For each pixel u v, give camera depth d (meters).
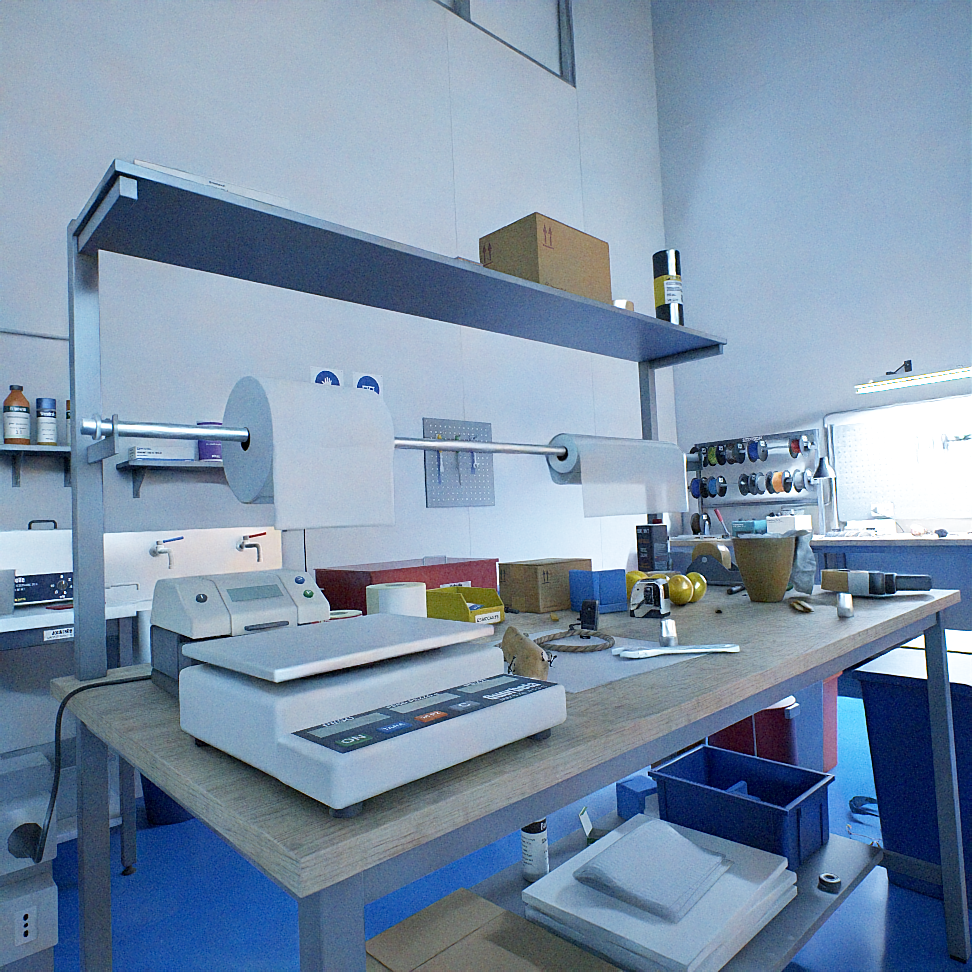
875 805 2.515
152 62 3.168
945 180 4.526
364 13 4.018
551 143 5.121
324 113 3.784
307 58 3.734
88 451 1.133
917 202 4.647
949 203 4.509
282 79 3.621
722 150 5.706
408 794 0.585
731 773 2.038
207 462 3.019
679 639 1.228
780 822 1.657
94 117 2.983
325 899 0.523
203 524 3.184
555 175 5.128
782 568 1.621
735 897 1.437
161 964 1.782
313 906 0.527
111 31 3.055
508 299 1.589
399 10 4.202
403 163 4.142
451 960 1.349
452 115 4.446
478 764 0.649
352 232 1.208
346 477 1.188
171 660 0.956
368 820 0.538
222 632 0.910
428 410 4.144
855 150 4.938
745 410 5.560
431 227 4.259
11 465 2.692
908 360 4.684
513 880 1.694
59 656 2.759
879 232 4.822
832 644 1.140
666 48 6.104
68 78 2.924
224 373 3.300
